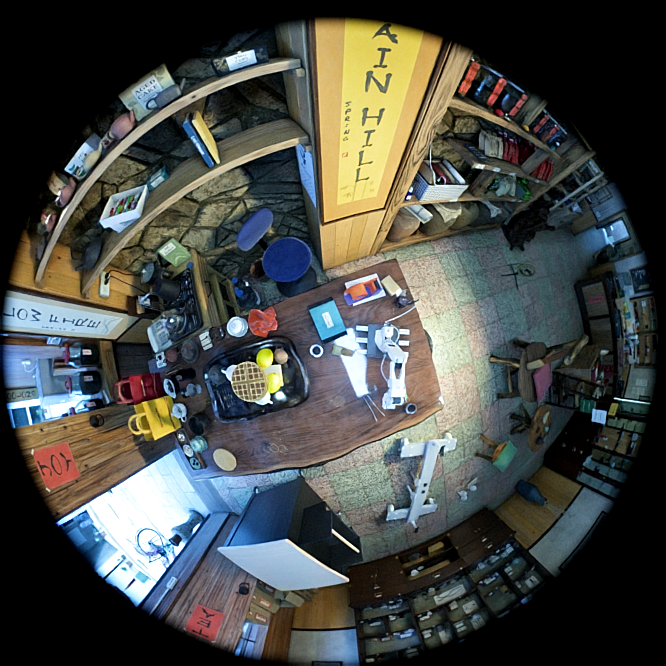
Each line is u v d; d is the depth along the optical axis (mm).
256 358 914
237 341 962
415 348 960
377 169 657
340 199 828
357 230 1220
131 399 673
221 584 583
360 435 944
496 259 1756
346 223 1091
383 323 964
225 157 425
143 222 432
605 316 1070
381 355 931
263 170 725
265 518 1087
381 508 1655
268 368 893
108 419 792
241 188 785
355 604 844
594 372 917
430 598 702
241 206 918
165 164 394
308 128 397
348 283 971
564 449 1299
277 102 350
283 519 1017
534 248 1772
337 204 863
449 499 1650
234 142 429
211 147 343
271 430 945
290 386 910
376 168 649
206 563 770
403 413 948
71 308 385
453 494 1653
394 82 195
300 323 965
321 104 284
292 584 722
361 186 762
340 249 1432
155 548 677
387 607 780
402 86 208
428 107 291
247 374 801
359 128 408
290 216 1218
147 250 783
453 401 1699
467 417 1692
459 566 910
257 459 938
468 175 980
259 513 1180
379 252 1721
